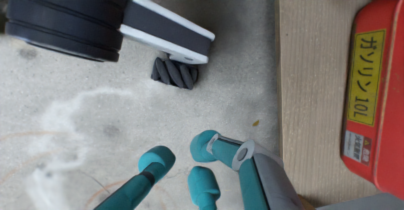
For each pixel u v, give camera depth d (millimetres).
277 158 78
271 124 584
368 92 335
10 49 446
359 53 343
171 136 545
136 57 491
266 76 553
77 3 154
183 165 567
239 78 542
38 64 461
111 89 496
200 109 542
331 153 420
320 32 363
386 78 303
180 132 546
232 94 548
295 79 374
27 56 454
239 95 551
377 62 316
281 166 76
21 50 450
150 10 203
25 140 489
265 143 593
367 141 345
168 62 410
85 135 509
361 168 362
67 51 160
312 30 360
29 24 152
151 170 138
